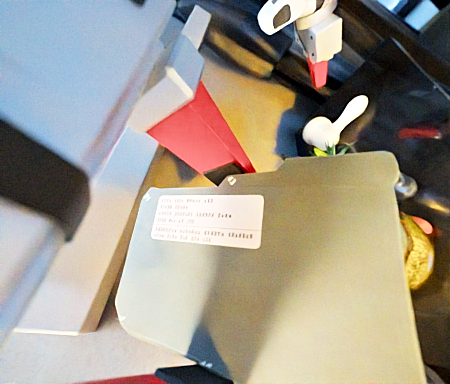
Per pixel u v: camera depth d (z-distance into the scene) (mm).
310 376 60
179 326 80
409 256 261
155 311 86
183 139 85
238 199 87
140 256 98
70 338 268
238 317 73
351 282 63
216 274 81
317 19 355
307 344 63
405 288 58
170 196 102
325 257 68
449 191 311
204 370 73
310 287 67
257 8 788
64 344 263
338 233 69
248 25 558
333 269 66
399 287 59
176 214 98
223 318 74
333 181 75
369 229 66
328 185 75
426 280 282
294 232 74
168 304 85
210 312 77
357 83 551
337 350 60
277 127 759
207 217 90
